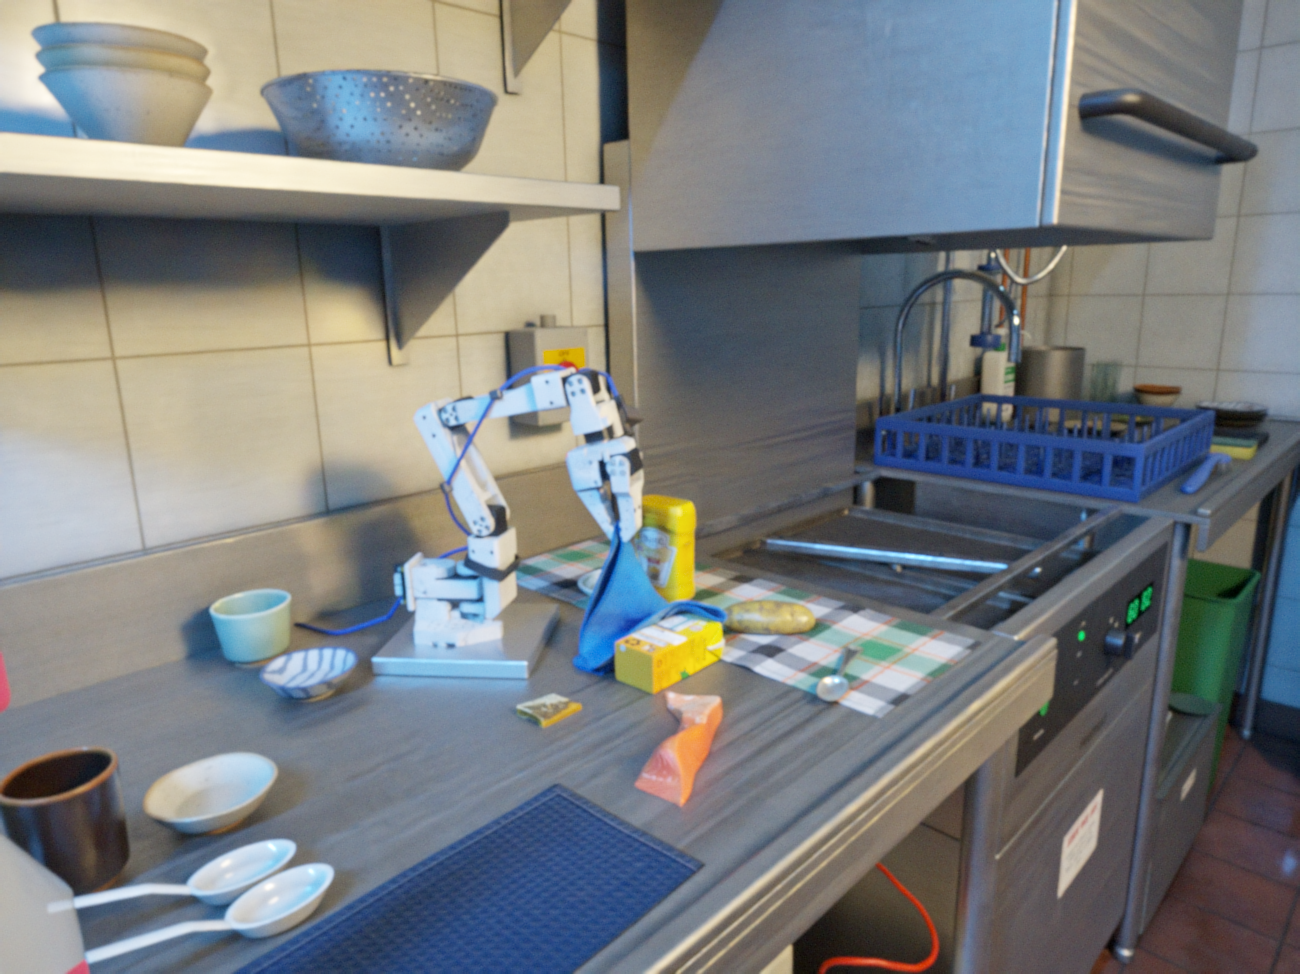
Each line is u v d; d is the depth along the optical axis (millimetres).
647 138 1165
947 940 1061
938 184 895
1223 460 1622
